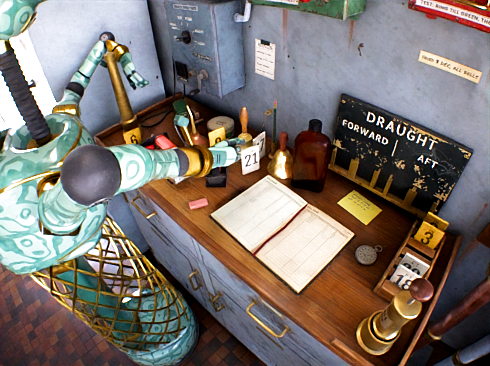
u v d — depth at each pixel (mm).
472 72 456
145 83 925
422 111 578
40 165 480
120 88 890
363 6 527
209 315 1423
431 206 664
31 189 484
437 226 604
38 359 1199
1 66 415
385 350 483
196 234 715
